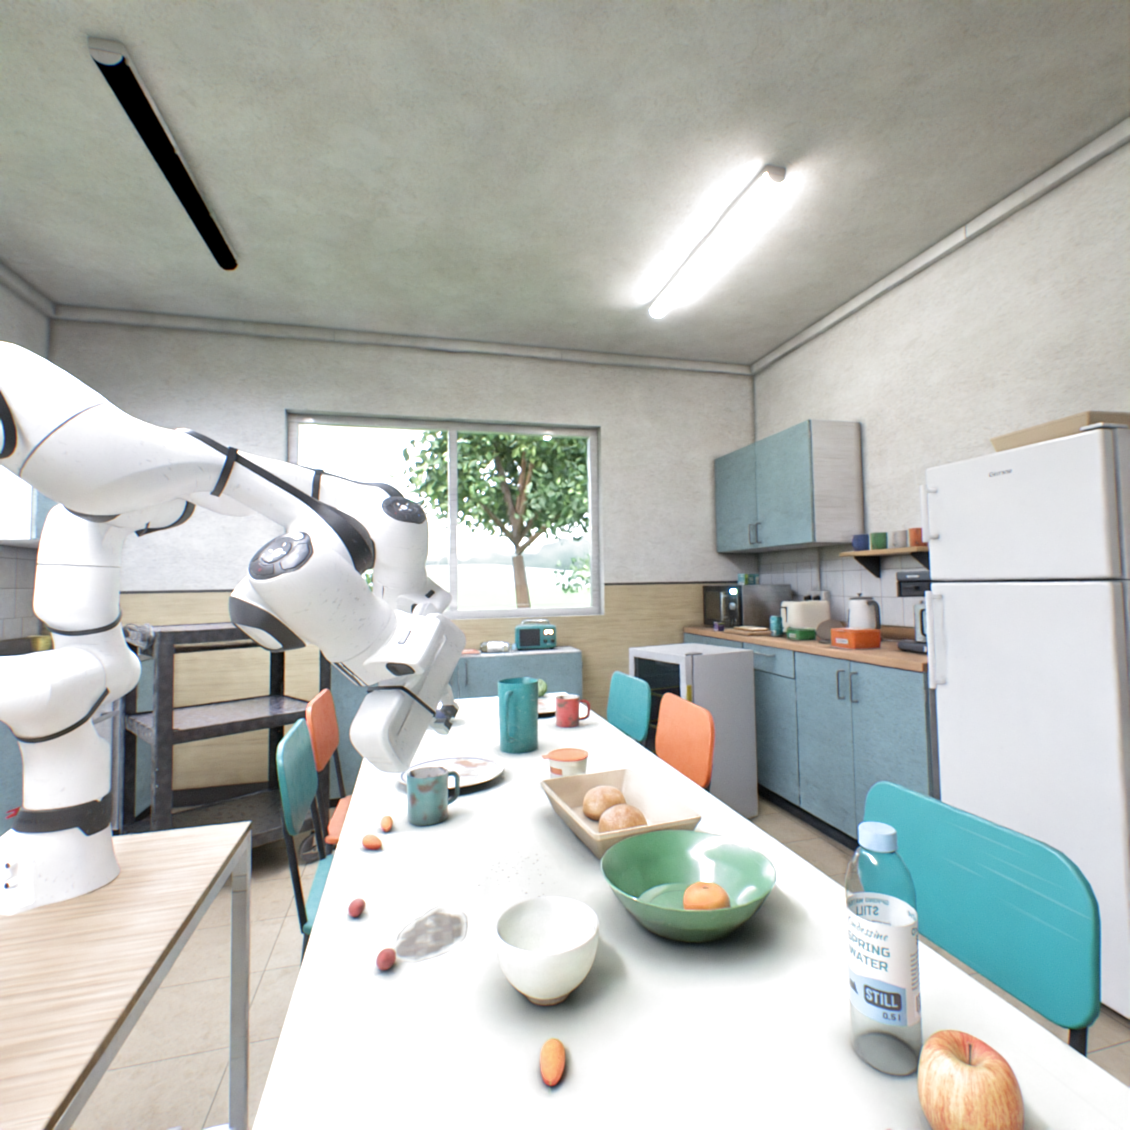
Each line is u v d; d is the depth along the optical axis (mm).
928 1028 627
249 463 701
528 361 4097
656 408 4327
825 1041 611
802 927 813
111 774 2863
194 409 3549
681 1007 664
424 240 2797
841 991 685
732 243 2865
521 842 1096
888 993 568
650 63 1865
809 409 3901
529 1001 678
